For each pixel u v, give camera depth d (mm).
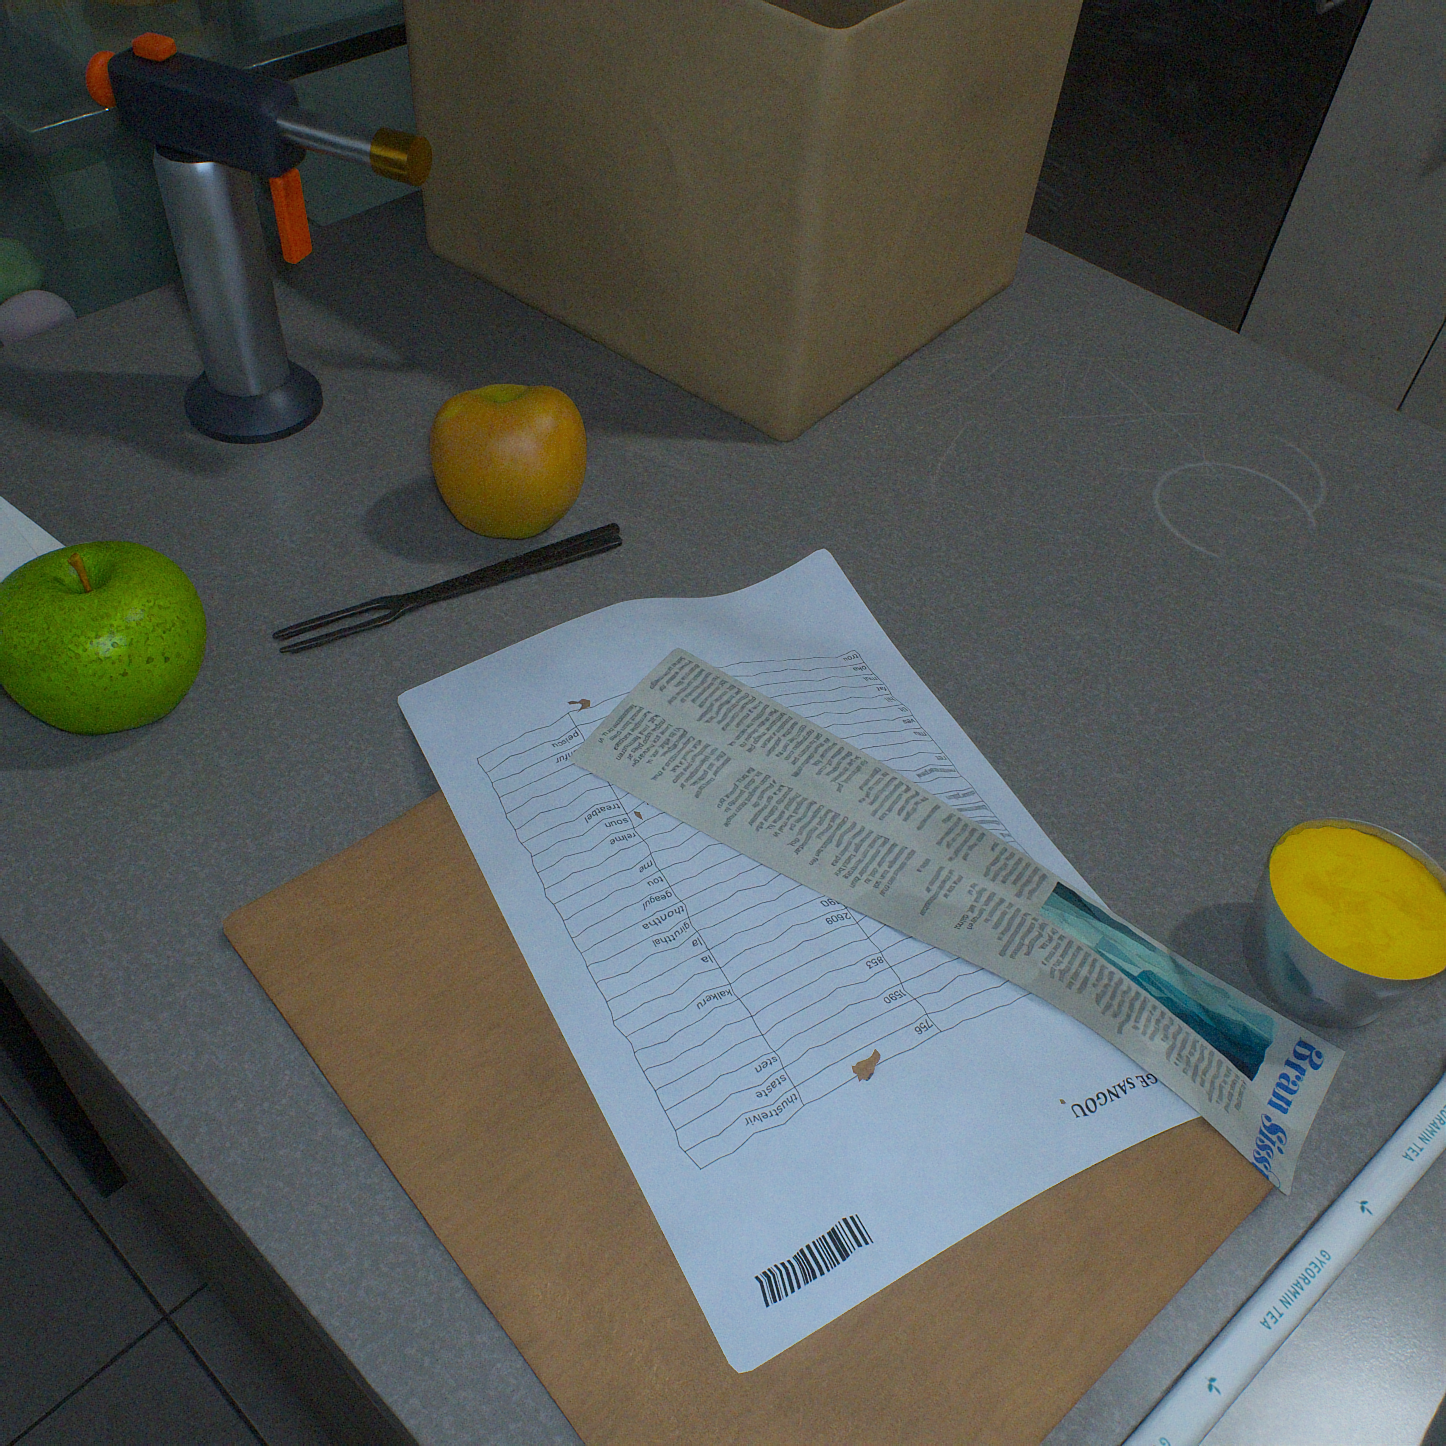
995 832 517
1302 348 1908
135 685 497
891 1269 391
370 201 2314
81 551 511
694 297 668
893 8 558
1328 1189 439
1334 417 739
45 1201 1300
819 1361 381
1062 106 1969
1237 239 1891
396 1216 412
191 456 646
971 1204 399
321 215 2257
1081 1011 443
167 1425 1179
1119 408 729
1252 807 546
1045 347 765
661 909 473
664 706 531
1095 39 1883
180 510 619
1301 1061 469
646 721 526
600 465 664
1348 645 616
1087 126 1958
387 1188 417
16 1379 1195
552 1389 378
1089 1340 383
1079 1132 415
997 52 647
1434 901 468
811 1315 387
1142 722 574
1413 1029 482
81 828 498
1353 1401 396
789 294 627
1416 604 638
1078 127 1968
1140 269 2017
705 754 517
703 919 469
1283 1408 393
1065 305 797
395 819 503
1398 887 471
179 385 682
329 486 638
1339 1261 412
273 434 656
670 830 493
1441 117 1638
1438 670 609
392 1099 432
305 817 509
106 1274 1259
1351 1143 451
